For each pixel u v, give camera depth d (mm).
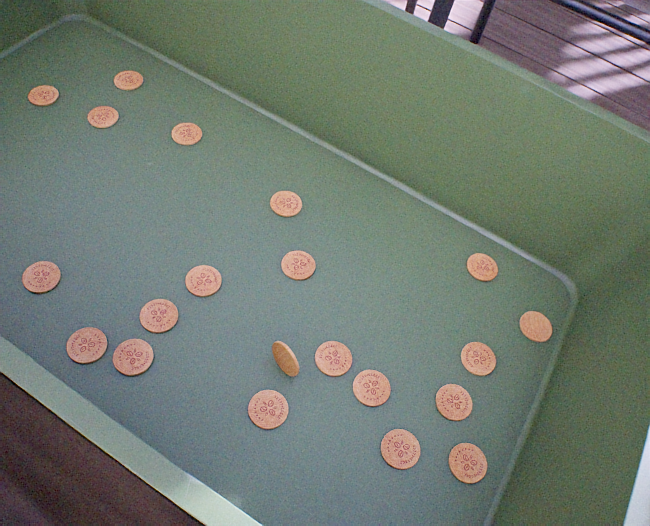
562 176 595
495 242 695
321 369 565
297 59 680
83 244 610
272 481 501
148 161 688
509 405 575
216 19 704
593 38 1408
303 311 603
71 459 681
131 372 535
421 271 654
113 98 741
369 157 723
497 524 492
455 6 1391
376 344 593
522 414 571
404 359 588
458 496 516
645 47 1428
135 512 659
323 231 666
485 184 656
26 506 643
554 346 622
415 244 675
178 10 727
